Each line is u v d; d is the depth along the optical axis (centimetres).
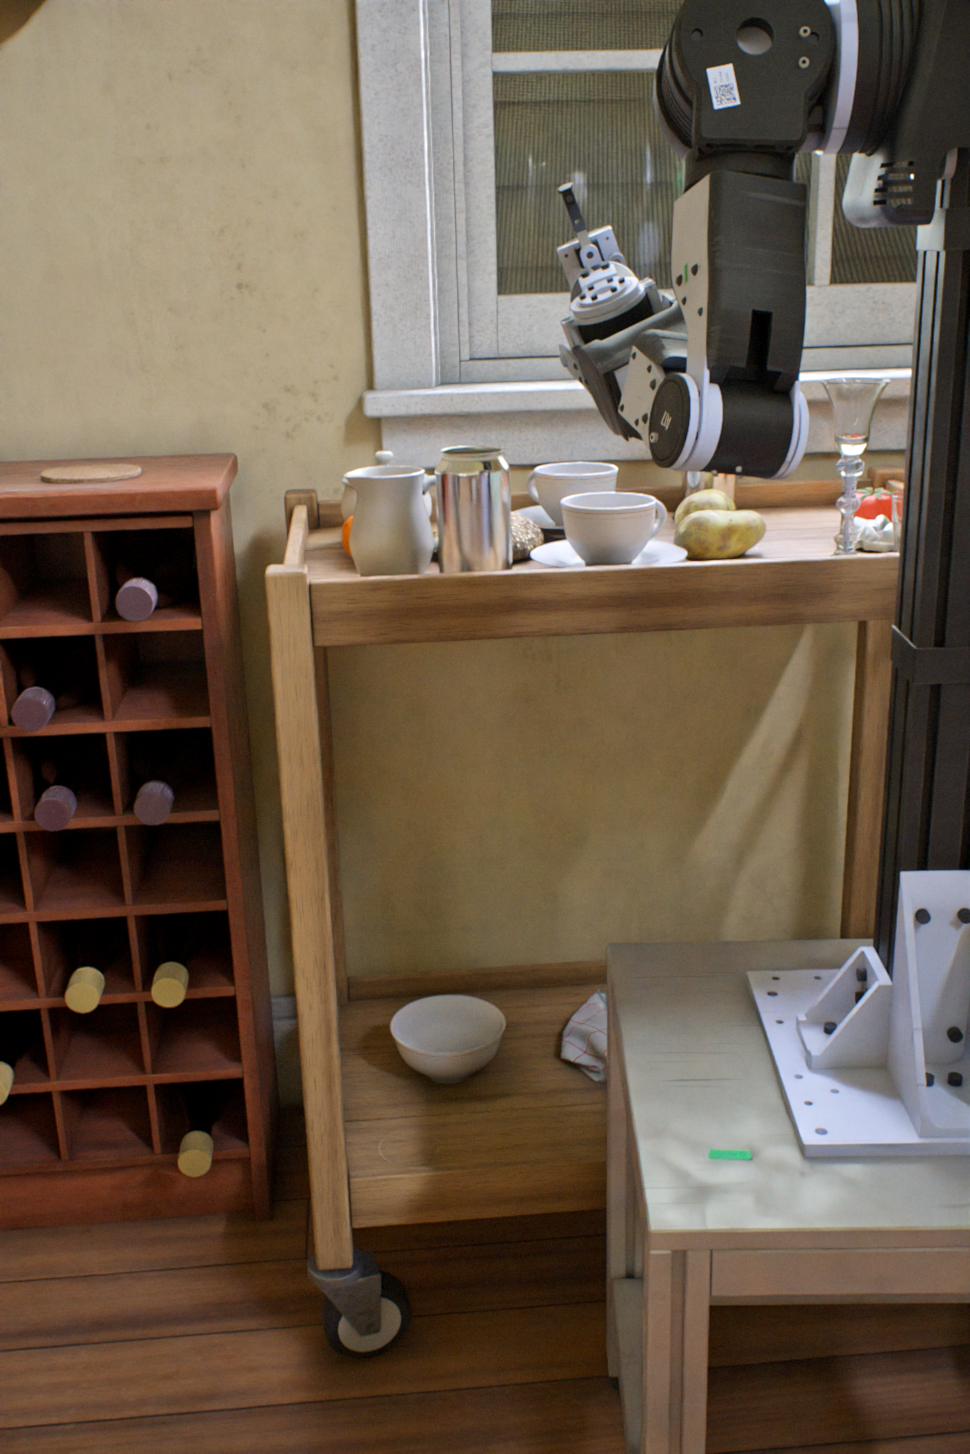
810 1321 151.5
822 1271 94.1
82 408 162.8
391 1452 136.6
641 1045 114.5
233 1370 147.1
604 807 183.7
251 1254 164.0
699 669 178.9
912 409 98.0
